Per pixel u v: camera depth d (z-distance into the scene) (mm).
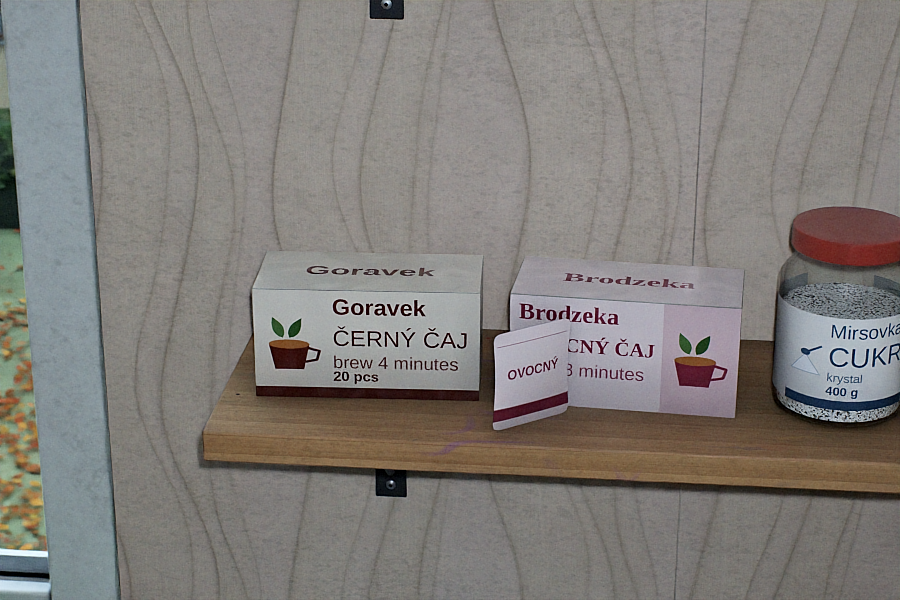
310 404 1168
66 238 1485
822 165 1221
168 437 1339
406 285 1158
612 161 1234
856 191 1225
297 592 1376
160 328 1309
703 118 1217
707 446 1116
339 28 1219
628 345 1147
